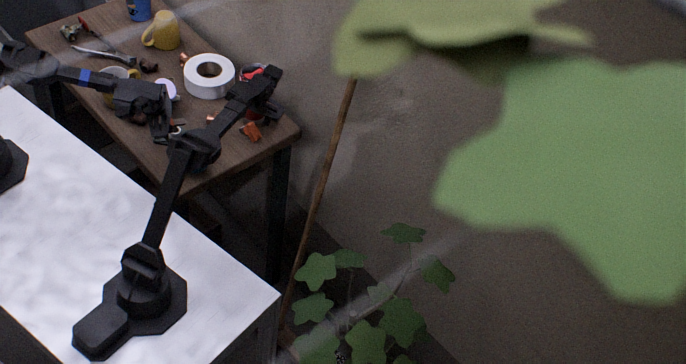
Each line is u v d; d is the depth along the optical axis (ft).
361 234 7.881
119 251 6.563
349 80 6.577
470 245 6.570
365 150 7.142
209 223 9.869
